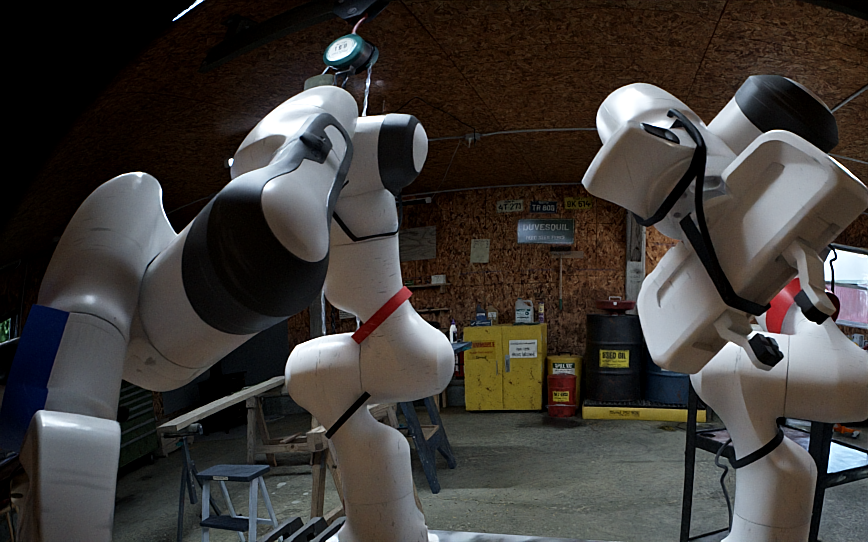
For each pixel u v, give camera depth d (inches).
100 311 7.78
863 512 137.27
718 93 98.92
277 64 60.36
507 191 219.40
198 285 9.22
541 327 221.80
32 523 5.91
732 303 13.63
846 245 220.89
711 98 103.03
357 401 29.77
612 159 12.94
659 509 136.14
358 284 26.25
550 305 240.54
